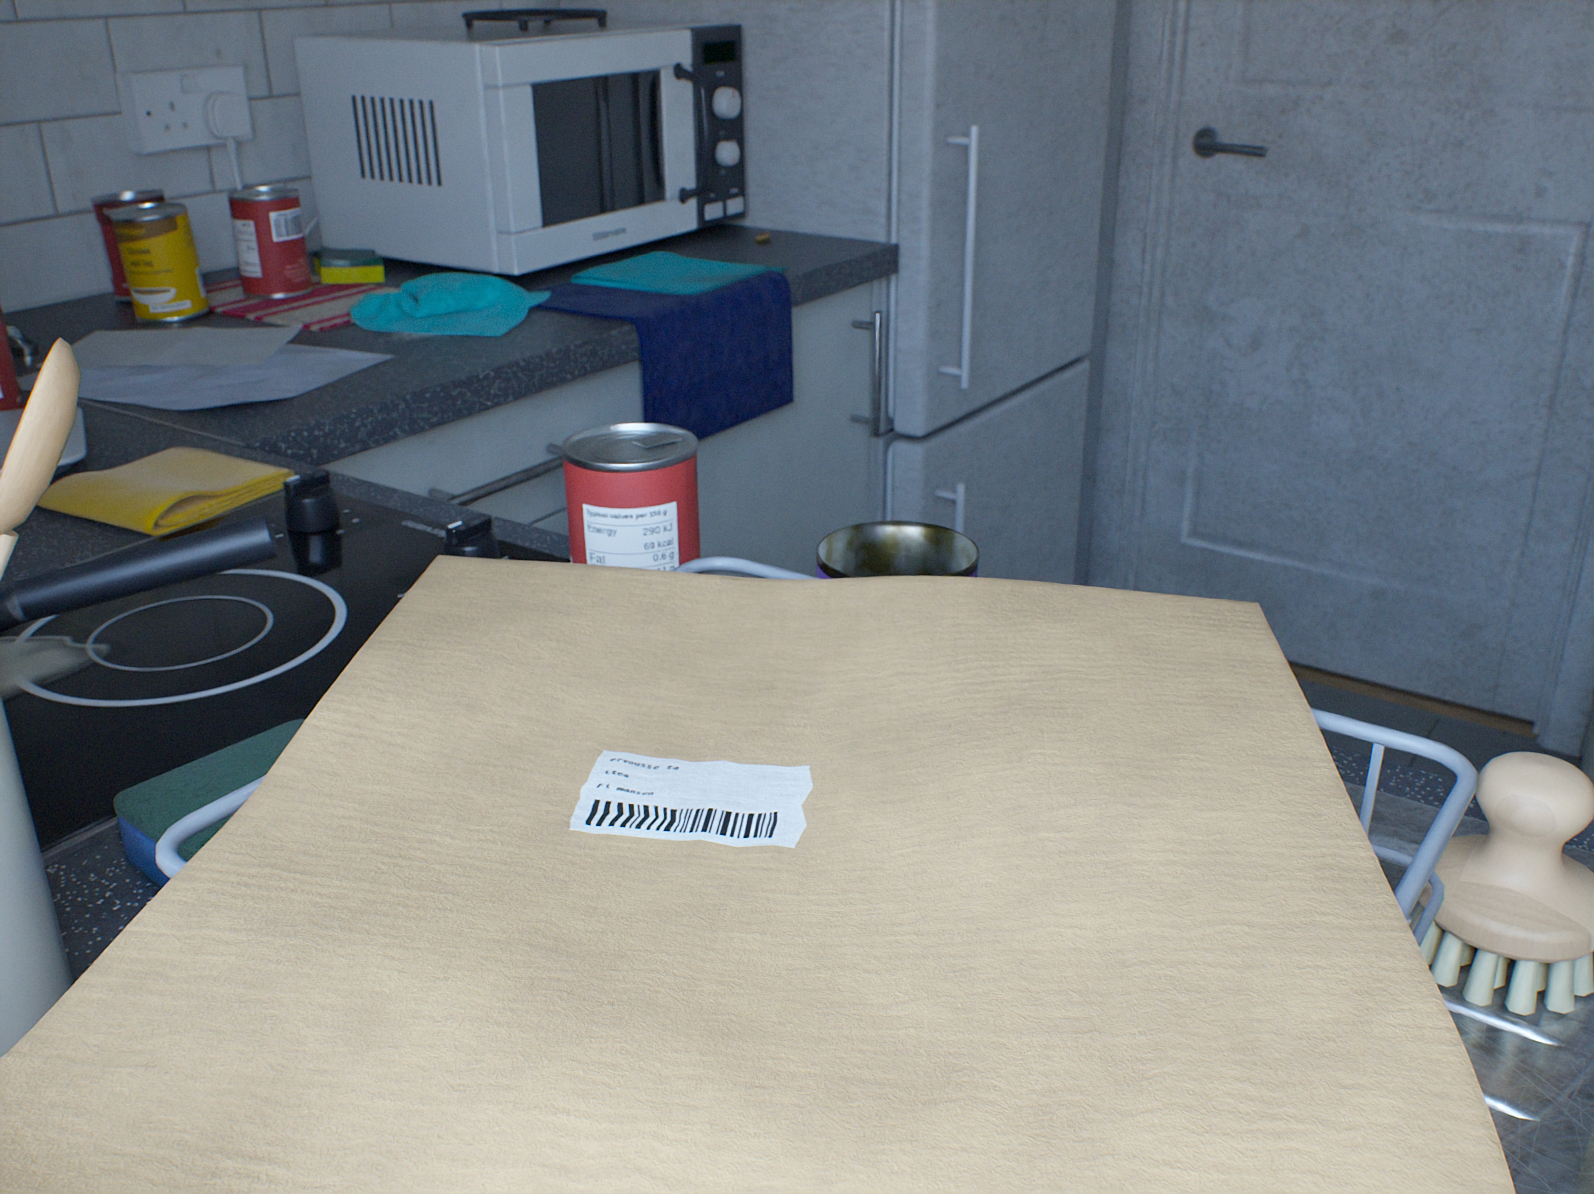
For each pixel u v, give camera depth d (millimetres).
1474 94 2333
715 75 1909
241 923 407
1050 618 588
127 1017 369
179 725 747
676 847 471
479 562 637
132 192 1667
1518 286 2384
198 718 753
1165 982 387
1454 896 555
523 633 579
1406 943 397
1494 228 2379
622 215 1820
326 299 1639
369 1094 346
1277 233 2573
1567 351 2374
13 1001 522
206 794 636
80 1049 357
